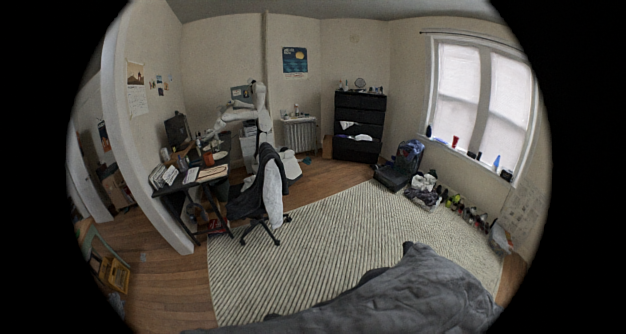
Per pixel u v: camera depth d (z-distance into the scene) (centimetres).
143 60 44.7
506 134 61.0
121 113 34.8
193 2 58.5
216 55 151.3
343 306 41.4
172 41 84.2
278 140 266.3
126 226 89.2
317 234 131.8
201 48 133.1
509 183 57.9
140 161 58.1
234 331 29.6
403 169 191.0
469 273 25.5
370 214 150.6
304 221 146.4
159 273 64.3
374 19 155.1
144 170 62.1
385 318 26.4
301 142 260.9
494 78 53.2
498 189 76.6
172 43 86.0
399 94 201.7
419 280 36.6
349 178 213.5
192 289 66.4
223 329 29.5
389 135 248.2
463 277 25.5
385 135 256.9
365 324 26.9
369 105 198.5
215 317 51.9
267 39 167.4
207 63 150.6
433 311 19.2
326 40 204.9
